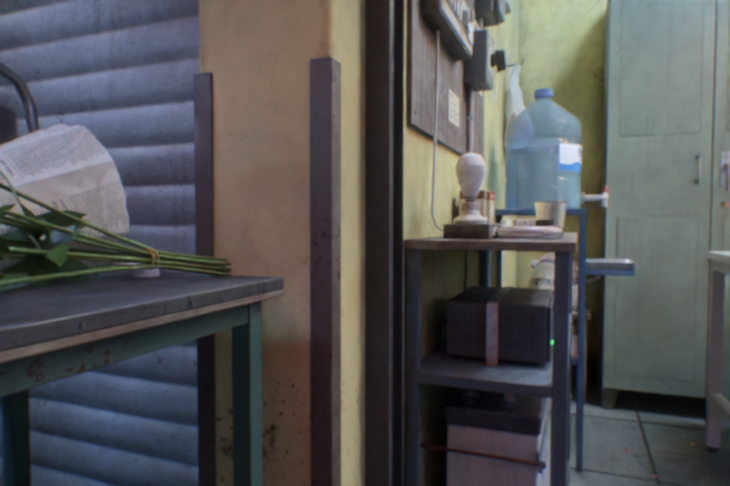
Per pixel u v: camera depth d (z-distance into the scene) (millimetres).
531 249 929
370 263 833
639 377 2309
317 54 717
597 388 2690
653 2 2243
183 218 1018
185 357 1025
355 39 788
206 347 799
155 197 1039
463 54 1319
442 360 1115
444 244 986
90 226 510
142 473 1075
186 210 1011
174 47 1010
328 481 728
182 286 598
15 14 1177
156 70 1030
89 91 1095
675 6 2213
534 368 1053
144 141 1050
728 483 1705
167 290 562
